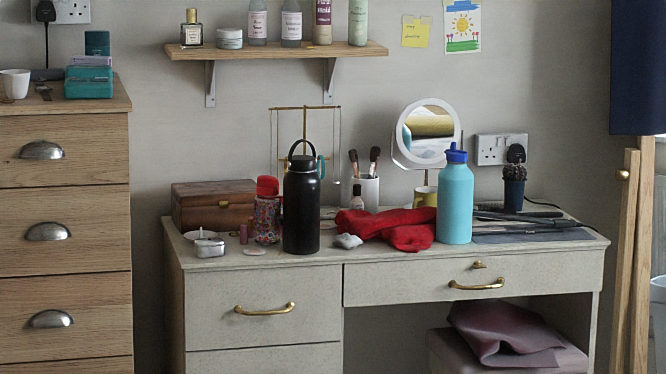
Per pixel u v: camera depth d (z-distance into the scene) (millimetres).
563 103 3637
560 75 3614
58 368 3002
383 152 3545
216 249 3065
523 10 3542
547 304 3617
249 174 3470
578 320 3415
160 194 3426
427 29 3489
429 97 3436
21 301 2944
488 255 3205
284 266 3078
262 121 3444
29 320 2959
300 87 3446
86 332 2997
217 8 3344
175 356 3274
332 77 3456
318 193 3083
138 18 3302
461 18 3504
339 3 3416
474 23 3516
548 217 3464
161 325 3514
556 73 3610
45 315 2951
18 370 2981
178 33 3335
